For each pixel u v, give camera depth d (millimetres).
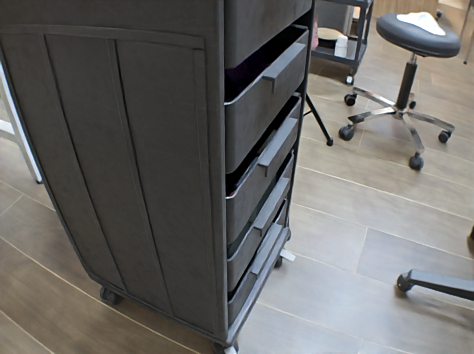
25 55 413
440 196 1183
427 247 1010
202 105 338
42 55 398
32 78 436
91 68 375
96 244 664
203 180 404
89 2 318
